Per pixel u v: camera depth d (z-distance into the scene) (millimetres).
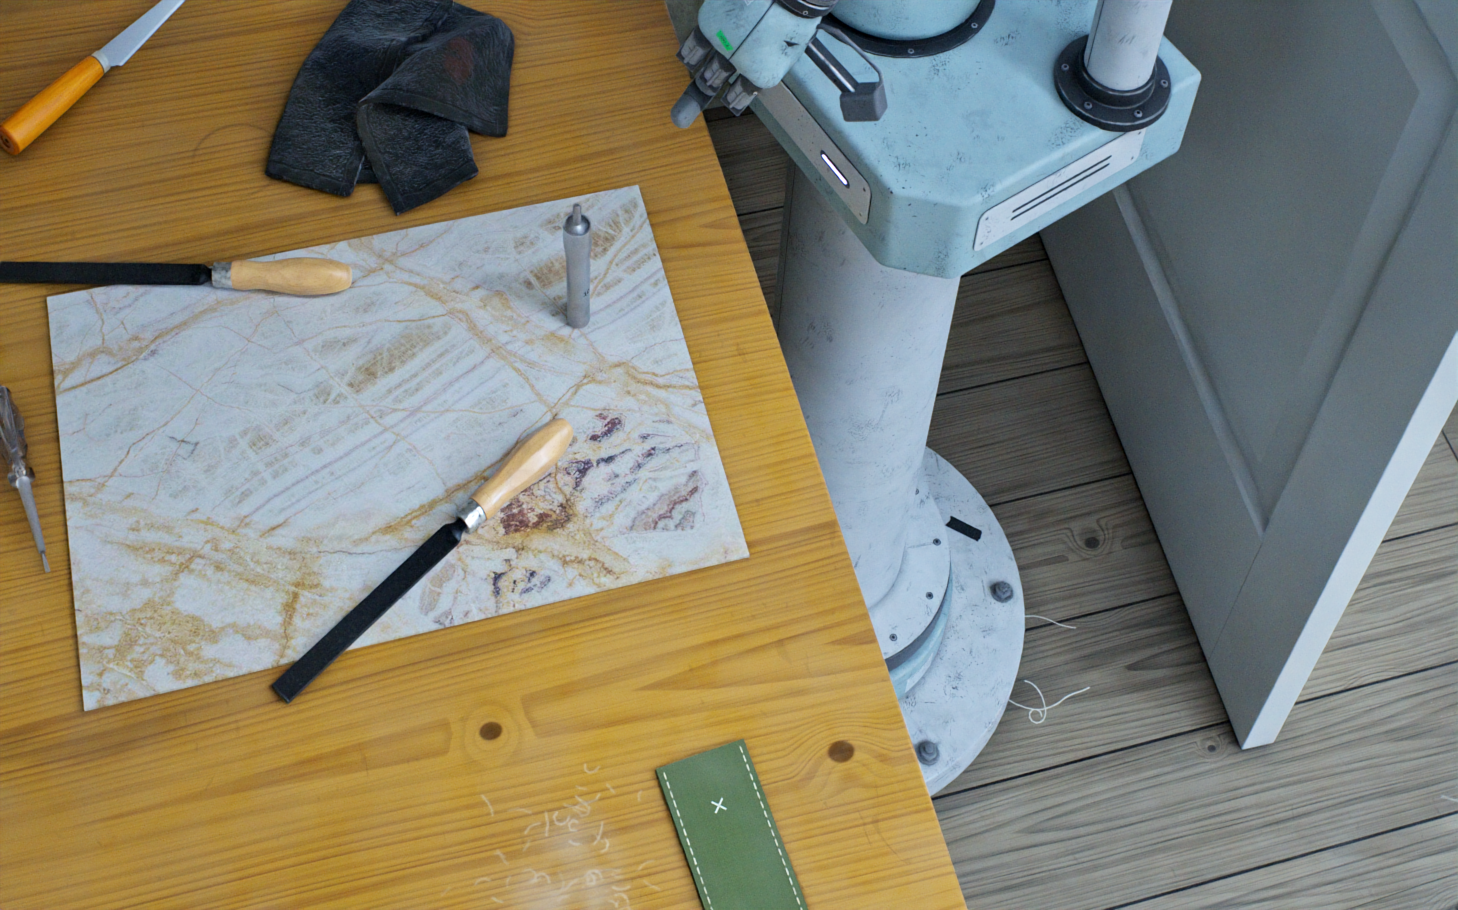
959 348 2509
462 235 1463
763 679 1280
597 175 1506
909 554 2169
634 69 1568
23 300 1413
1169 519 2321
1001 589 2250
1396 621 2324
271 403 1373
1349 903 2130
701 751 1250
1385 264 1776
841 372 1803
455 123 1506
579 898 1193
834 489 1940
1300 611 2019
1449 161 1628
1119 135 1485
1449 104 1635
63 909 1172
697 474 1360
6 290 1417
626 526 1334
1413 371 1733
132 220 1458
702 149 1526
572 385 1395
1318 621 2012
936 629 2167
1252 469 2105
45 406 1365
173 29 1565
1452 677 2288
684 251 1470
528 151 1515
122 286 1421
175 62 1546
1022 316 2542
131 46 1547
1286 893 2132
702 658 1286
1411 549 2380
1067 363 2505
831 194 1504
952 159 1441
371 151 1492
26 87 1523
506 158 1510
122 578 1292
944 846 1224
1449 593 2349
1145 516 2386
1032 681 2256
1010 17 1524
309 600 1291
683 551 1326
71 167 1482
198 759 1229
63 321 1402
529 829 1215
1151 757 2211
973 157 1443
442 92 1502
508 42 1556
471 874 1197
